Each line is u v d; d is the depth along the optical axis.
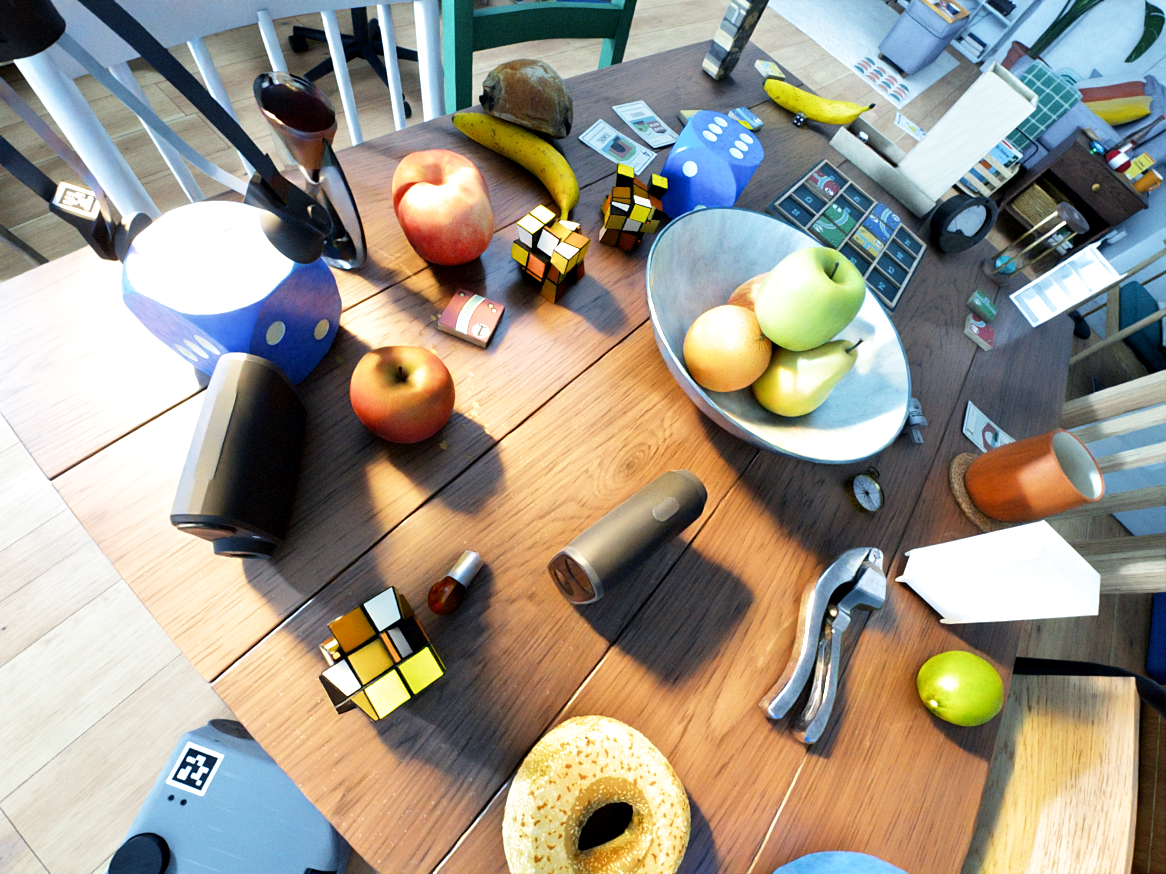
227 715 0.788
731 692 0.326
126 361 0.296
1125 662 1.499
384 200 0.413
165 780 0.617
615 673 0.309
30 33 0.138
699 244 0.423
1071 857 0.335
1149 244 2.128
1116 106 2.303
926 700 0.345
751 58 0.778
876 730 0.346
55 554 0.799
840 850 0.303
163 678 0.780
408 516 0.313
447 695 0.276
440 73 0.527
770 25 2.872
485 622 0.299
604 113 0.570
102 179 0.353
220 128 0.188
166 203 1.144
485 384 0.368
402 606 0.275
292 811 0.647
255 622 0.262
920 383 0.536
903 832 0.320
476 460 0.343
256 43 1.474
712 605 0.349
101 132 0.332
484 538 0.320
